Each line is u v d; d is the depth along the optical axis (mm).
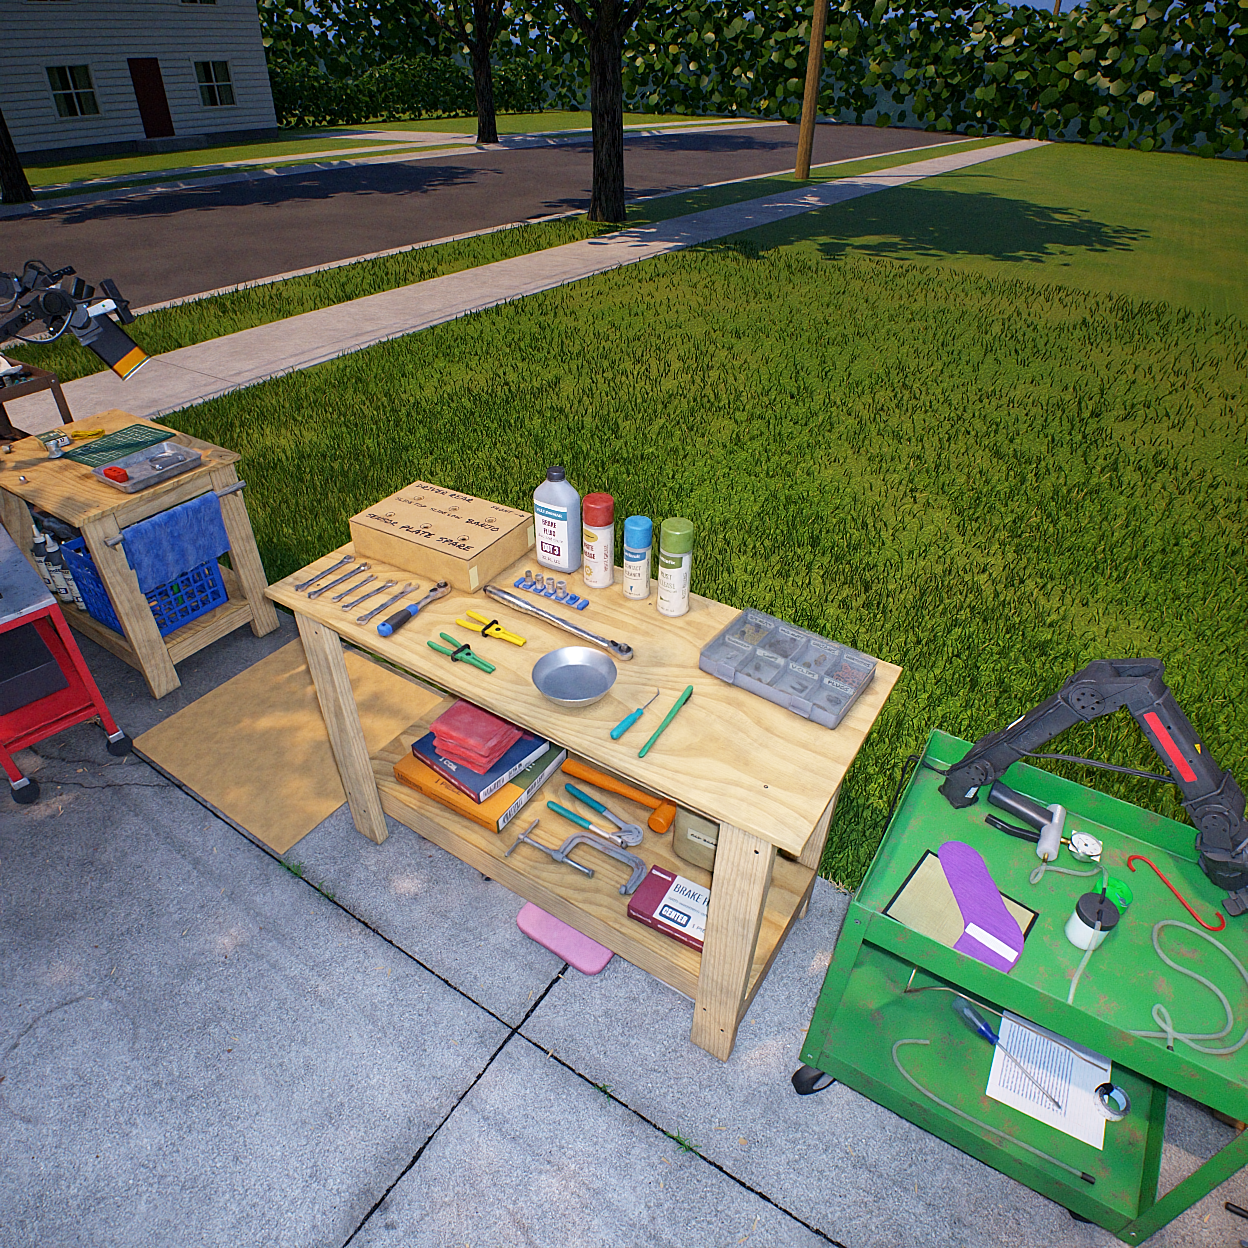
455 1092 1560
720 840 1254
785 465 4066
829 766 1257
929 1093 1436
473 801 1876
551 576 1707
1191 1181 1079
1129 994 1132
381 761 2043
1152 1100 1409
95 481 2303
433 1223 1369
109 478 2290
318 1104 1532
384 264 7901
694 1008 1573
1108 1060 1479
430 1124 1509
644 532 1548
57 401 2683
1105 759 2317
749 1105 1547
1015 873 1314
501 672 1440
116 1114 1497
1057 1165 1328
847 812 2185
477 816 1863
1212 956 1180
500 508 1780
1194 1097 1006
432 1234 1354
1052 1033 1526
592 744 1292
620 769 1265
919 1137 1494
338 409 4574
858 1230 1365
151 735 2375
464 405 4651
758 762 1263
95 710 2188
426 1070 1595
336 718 1822
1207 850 1144
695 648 1505
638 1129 1509
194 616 2592
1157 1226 1167
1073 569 3173
